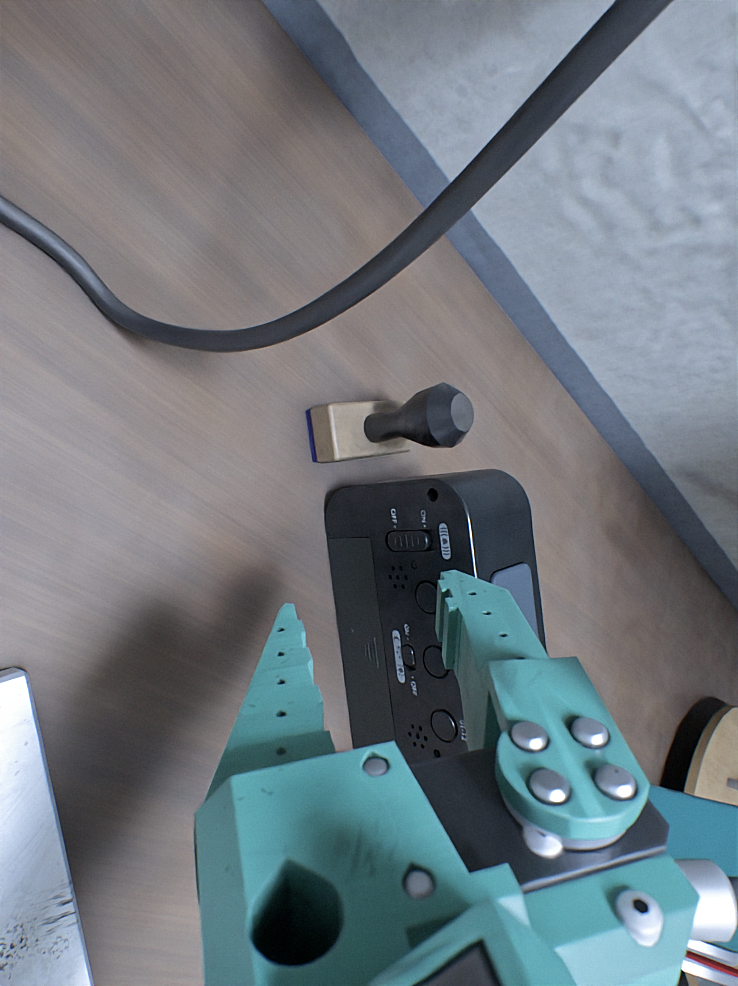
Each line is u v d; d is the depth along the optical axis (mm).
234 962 81
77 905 226
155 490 255
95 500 239
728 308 382
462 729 270
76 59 243
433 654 275
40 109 233
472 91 319
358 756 108
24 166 228
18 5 230
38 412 227
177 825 254
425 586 274
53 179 235
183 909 253
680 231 349
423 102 331
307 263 317
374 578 295
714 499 559
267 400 295
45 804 210
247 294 291
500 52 299
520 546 280
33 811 208
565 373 478
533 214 369
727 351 411
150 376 257
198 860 97
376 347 347
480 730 131
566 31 283
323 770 105
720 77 280
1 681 204
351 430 305
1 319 220
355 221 341
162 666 253
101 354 244
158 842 248
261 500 290
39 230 224
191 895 256
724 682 683
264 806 99
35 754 209
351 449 305
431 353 378
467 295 406
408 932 83
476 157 140
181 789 256
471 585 172
